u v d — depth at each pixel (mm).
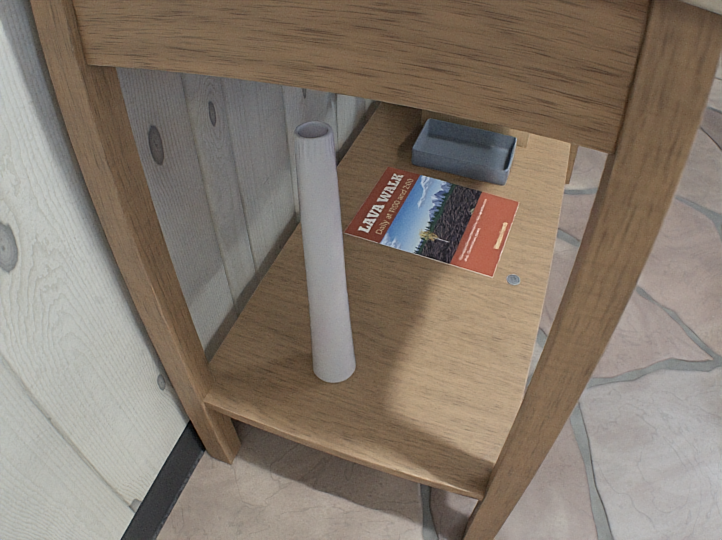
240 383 843
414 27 325
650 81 279
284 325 917
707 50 251
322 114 1155
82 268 598
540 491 928
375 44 342
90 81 451
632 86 296
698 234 1366
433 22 318
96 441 683
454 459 753
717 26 239
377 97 370
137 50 410
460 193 1131
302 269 999
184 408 906
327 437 781
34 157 486
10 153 454
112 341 683
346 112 1284
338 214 648
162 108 664
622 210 345
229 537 882
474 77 334
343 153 1337
